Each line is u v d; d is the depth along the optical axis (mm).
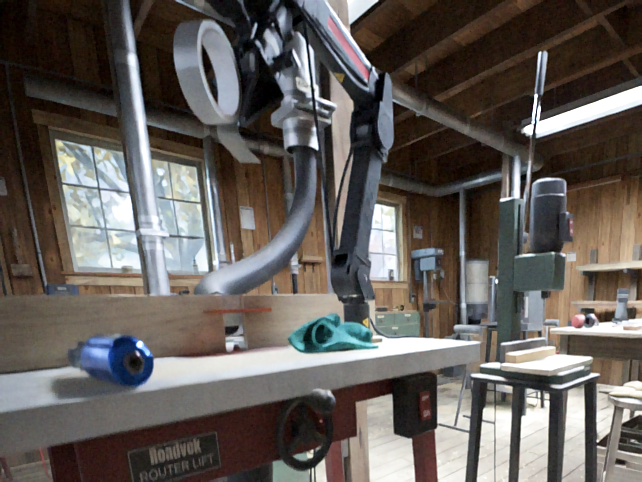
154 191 2130
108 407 412
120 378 420
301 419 626
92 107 3213
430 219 6436
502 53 3458
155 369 580
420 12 3255
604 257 5729
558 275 1541
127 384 426
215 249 4062
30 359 602
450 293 7048
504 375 1631
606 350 2299
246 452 592
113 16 1913
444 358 800
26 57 2996
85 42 3240
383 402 5192
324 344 771
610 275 5713
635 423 3210
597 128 5218
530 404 4910
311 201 1207
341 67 697
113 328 672
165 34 3417
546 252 1516
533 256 1542
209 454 553
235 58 609
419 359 748
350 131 874
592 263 5717
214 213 3978
